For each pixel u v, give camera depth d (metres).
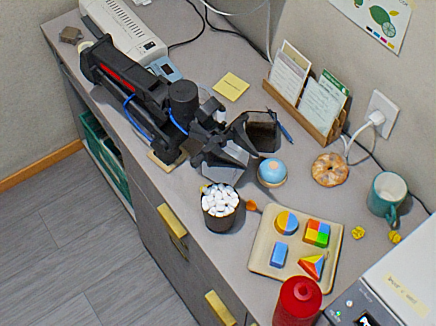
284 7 1.509
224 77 1.639
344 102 1.397
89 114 2.132
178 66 1.686
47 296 1.940
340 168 1.390
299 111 1.500
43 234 2.110
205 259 1.315
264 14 1.613
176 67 1.683
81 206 2.191
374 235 1.289
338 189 1.379
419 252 1.070
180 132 1.363
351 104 1.432
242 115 1.242
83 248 2.067
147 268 2.006
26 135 2.140
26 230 2.123
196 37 1.758
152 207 1.571
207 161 1.165
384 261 1.062
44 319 1.882
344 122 1.494
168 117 1.270
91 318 1.883
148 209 1.634
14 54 1.866
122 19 1.736
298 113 1.502
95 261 2.030
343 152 1.454
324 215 1.332
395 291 1.019
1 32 1.780
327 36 1.398
